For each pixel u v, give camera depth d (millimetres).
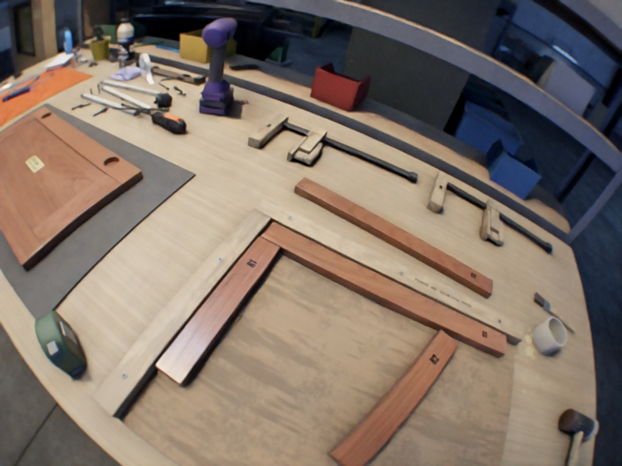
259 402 303
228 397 298
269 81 928
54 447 633
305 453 270
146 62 804
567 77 509
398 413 303
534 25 7502
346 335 386
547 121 6864
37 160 470
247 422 283
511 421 334
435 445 292
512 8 5629
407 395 321
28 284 317
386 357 373
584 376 399
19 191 404
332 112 860
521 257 613
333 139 771
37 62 1404
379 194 646
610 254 2543
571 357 431
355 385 339
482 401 341
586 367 415
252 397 305
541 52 7925
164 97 705
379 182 678
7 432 550
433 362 358
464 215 670
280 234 460
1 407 609
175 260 427
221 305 358
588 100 506
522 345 439
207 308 351
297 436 283
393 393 321
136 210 468
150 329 310
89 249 392
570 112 534
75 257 375
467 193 715
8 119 577
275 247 441
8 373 733
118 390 249
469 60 599
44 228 370
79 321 319
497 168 765
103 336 318
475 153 906
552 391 374
